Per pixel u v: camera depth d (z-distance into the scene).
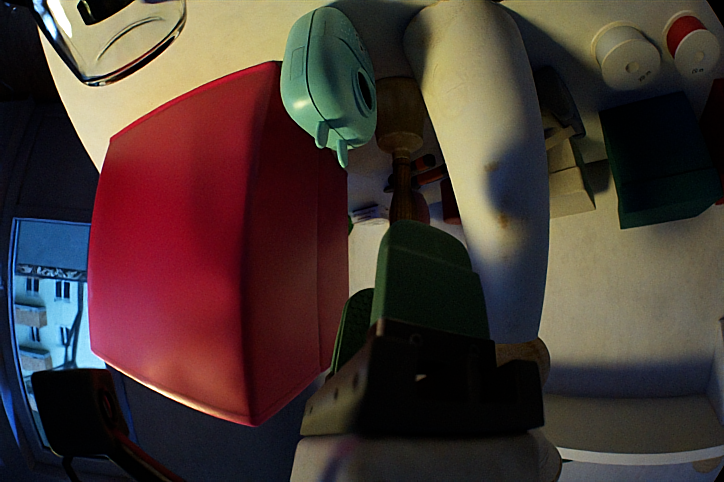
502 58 0.111
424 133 0.312
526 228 0.113
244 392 0.152
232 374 0.155
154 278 0.179
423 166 0.348
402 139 0.228
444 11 0.120
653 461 0.077
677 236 0.189
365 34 0.162
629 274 0.269
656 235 0.226
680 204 0.116
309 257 0.263
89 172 0.889
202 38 0.144
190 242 0.171
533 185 0.113
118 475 0.684
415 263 0.090
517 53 0.113
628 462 0.108
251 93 0.182
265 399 0.163
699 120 0.092
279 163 0.202
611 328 0.285
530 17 0.114
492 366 0.069
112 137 0.238
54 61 0.087
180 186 0.182
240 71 0.190
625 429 0.158
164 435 0.866
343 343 0.122
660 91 0.108
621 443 0.139
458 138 0.132
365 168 0.426
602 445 0.158
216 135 0.184
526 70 0.115
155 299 0.176
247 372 0.154
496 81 0.113
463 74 0.121
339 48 0.120
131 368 0.181
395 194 0.232
